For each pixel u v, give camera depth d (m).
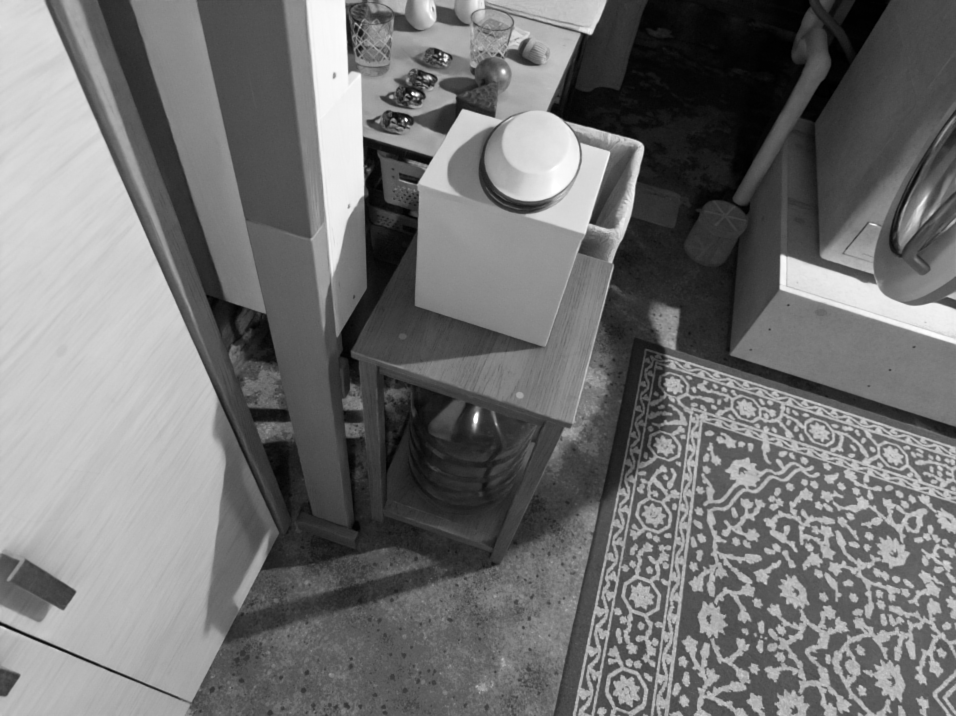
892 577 1.583
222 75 0.591
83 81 0.529
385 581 1.440
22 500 0.604
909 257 1.014
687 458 1.716
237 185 0.700
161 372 0.771
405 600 1.422
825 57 1.789
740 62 2.944
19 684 0.684
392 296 0.996
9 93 0.458
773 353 1.845
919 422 1.890
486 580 1.469
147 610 0.926
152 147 0.747
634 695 1.357
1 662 0.644
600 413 1.774
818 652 1.454
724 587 1.519
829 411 1.867
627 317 1.994
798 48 1.987
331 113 0.672
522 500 1.170
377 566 1.458
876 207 1.534
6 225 0.492
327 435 1.110
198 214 0.816
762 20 2.763
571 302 1.033
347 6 1.291
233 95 0.606
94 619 0.793
